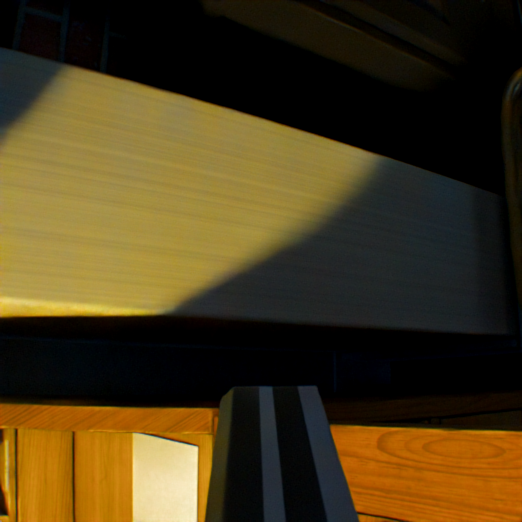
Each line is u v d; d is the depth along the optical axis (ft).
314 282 2.200
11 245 1.584
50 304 1.631
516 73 2.650
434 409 1.986
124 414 1.500
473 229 2.856
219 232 1.989
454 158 3.983
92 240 1.726
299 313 2.137
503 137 2.690
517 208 2.622
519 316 2.978
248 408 0.283
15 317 1.895
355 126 3.626
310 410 0.280
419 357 3.664
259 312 2.036
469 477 0.892
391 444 1.026
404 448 1.002
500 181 3.675
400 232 2.525
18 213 1.607
